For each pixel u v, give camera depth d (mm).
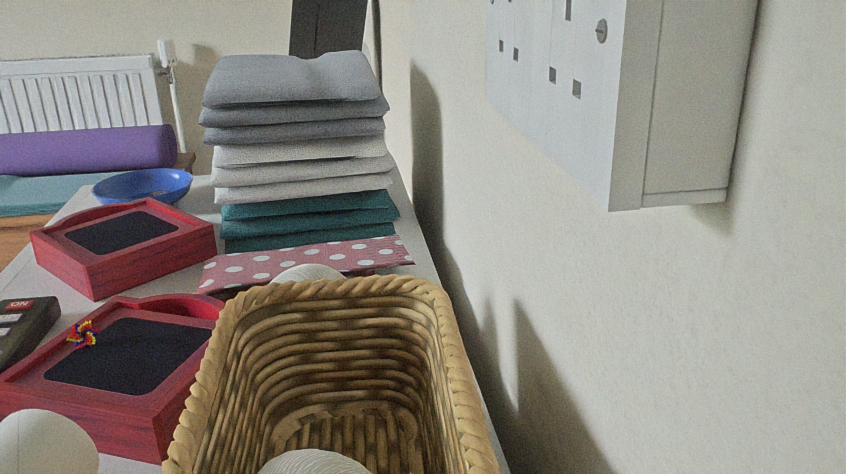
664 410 235
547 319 363
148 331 478
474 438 279
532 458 416
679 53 169
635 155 178
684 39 168
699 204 202
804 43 153
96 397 410
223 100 612
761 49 168
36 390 411
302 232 670
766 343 175
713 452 205
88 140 1757
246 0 1931
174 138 1887
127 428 393
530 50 240
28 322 516
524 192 387
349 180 652
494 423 519
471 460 271
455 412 304
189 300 514
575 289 315
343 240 647
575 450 334
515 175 403
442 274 725
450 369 330
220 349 348
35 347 513
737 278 186
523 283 405
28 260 668
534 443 409
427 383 396
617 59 170
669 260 223
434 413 365
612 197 182
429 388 388
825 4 145
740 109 178
